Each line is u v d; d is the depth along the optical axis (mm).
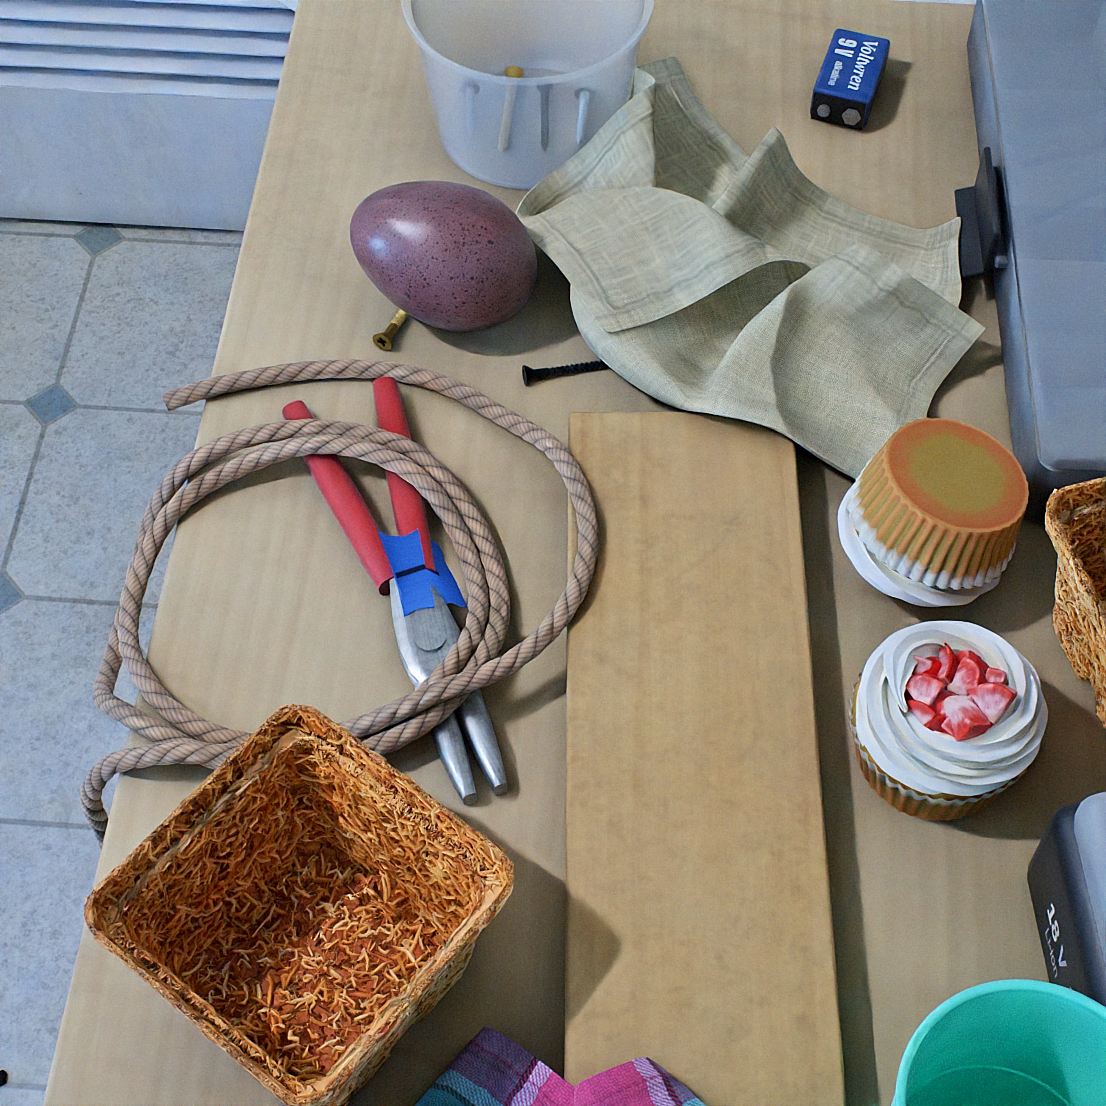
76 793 1646
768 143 788
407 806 602
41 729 1681
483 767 667
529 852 656
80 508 1816
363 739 667
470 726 673
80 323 1947
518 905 645
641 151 795
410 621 697
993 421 761
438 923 632
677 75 862
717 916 622
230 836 613
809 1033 600
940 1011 522
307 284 804
